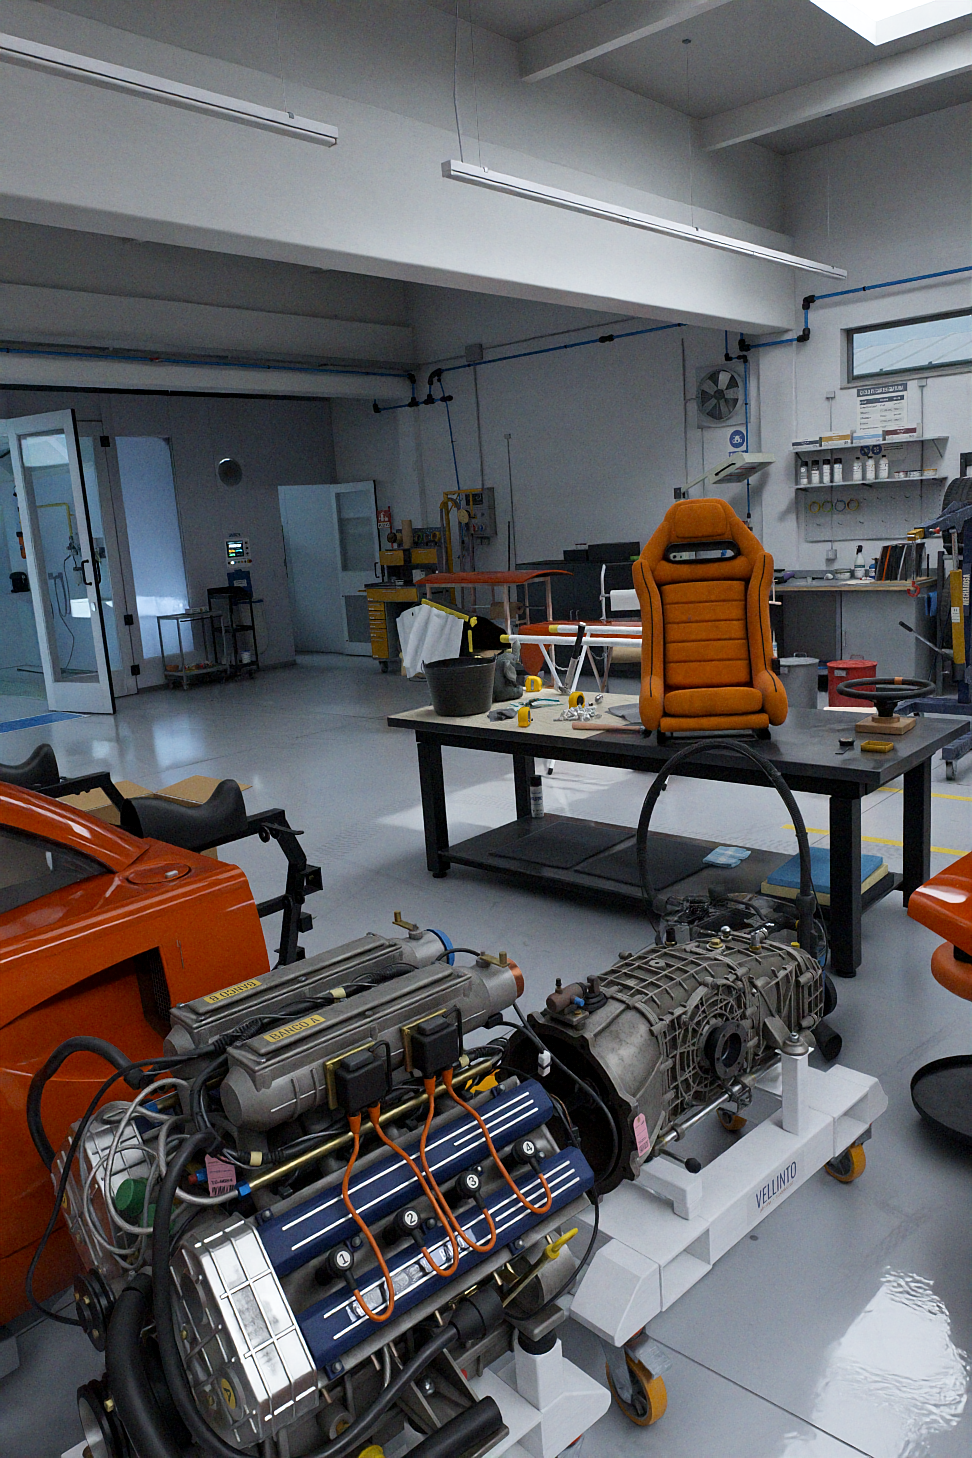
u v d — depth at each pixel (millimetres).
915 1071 3073
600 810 5906
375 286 11661
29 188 4219
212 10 4858
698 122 7902
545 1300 1616
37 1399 2116
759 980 2316
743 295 8402
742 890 4184
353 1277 1311
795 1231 2444
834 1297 2237
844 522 9119
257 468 12391
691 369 9814
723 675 4203
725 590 4286
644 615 4255
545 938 4205
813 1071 2569
